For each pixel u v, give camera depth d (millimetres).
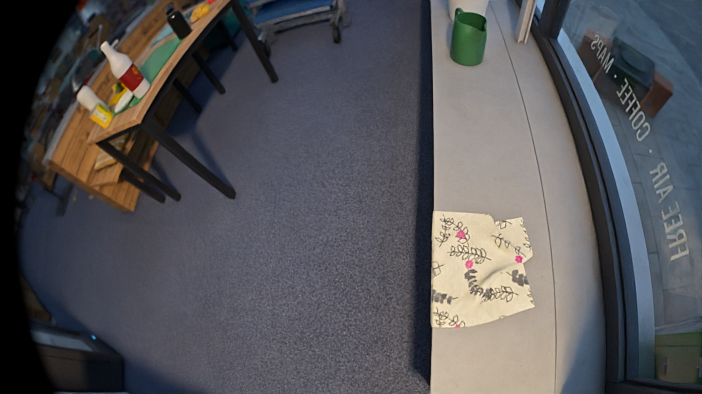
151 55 776
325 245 1179
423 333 1031
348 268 1138
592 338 560
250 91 1602
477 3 880
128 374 928
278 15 1454
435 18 1031
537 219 680
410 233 1179
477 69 887
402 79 1517
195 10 804
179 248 1212
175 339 1029
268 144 1406
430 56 1589
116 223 1316
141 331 1036
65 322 1012
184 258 1189
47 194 1695
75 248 1275
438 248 666
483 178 729
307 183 1296
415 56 1595
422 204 1223
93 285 1143
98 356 752
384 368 987
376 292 1098
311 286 1117
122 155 853
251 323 1064
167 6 594
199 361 993
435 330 600
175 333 1041
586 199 692
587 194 697
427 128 1371
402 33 1707
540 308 600
